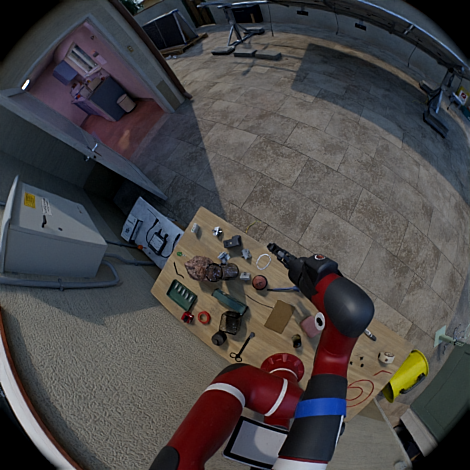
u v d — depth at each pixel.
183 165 1.945
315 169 1.531
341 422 0.148
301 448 0.117
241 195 1.683
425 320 0.941
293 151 1.619
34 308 0.297
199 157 1.903
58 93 2.186
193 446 0.129
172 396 0.420
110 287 0.751
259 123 1.782
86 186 1.754
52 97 2.094
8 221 0.236
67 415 0.122
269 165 1.660
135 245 1.468
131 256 1.228
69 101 2.692
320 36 1.888
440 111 1.026
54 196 0.638
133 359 0.475
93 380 0.286
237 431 0.262
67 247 0.518
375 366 0.533
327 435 0.126
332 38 1.807
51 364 0.213
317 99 1.649
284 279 0.747
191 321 0.794
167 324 0.809
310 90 1.696
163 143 2.129
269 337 0.716
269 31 2.262
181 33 2.342
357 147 1.440
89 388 0.252
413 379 0.594
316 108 1.632
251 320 0.752
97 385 0.281
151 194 2.004
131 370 0.424
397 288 1.133
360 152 1.425
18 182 0.393
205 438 0.153
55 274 0.495
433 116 0.957
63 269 0.528
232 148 1.808
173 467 0.077
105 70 1.752
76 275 0.607
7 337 0.126
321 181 1.498
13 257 0.284
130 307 0.734
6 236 0.238
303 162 1.574
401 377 0.683
